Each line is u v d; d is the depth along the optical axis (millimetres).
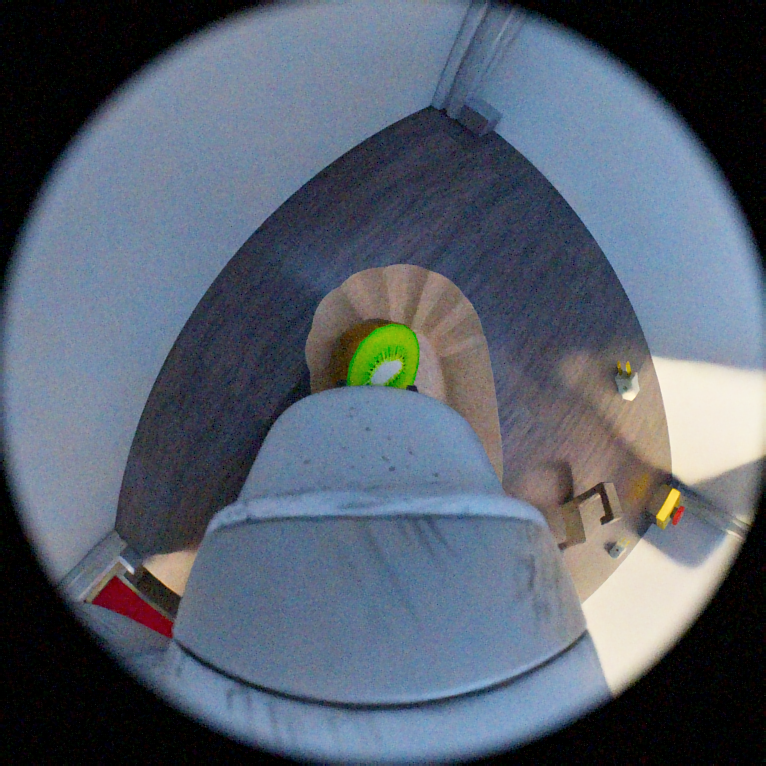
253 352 159
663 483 250
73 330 52
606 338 189
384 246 159
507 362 179
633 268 155
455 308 151
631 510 244
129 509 159
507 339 177
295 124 86
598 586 282
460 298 147
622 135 62
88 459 91
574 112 77
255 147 82
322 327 143
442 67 89
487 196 160
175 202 70
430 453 52
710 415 129
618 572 273
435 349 170
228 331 155
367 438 53
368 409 63
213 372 157
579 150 107
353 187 150
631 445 216
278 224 149
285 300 157
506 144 154
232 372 159
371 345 121
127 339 97
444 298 153
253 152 84
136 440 154
